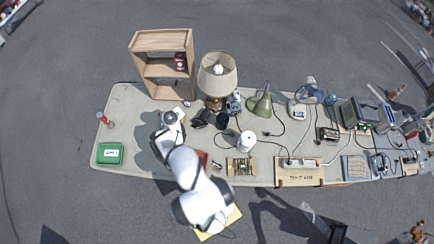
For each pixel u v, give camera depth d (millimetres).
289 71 2374
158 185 1757
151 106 1289
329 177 1045
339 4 3662
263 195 1700
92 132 2009
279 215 1605
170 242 1517
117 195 1703
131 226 1572
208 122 1230
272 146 1152
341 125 1192
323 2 3562
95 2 3618
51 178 1742
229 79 907
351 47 2743
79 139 1970
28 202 1575
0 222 1363
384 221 1412
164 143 798
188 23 2853
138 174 1084
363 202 1567
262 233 1538
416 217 1311
